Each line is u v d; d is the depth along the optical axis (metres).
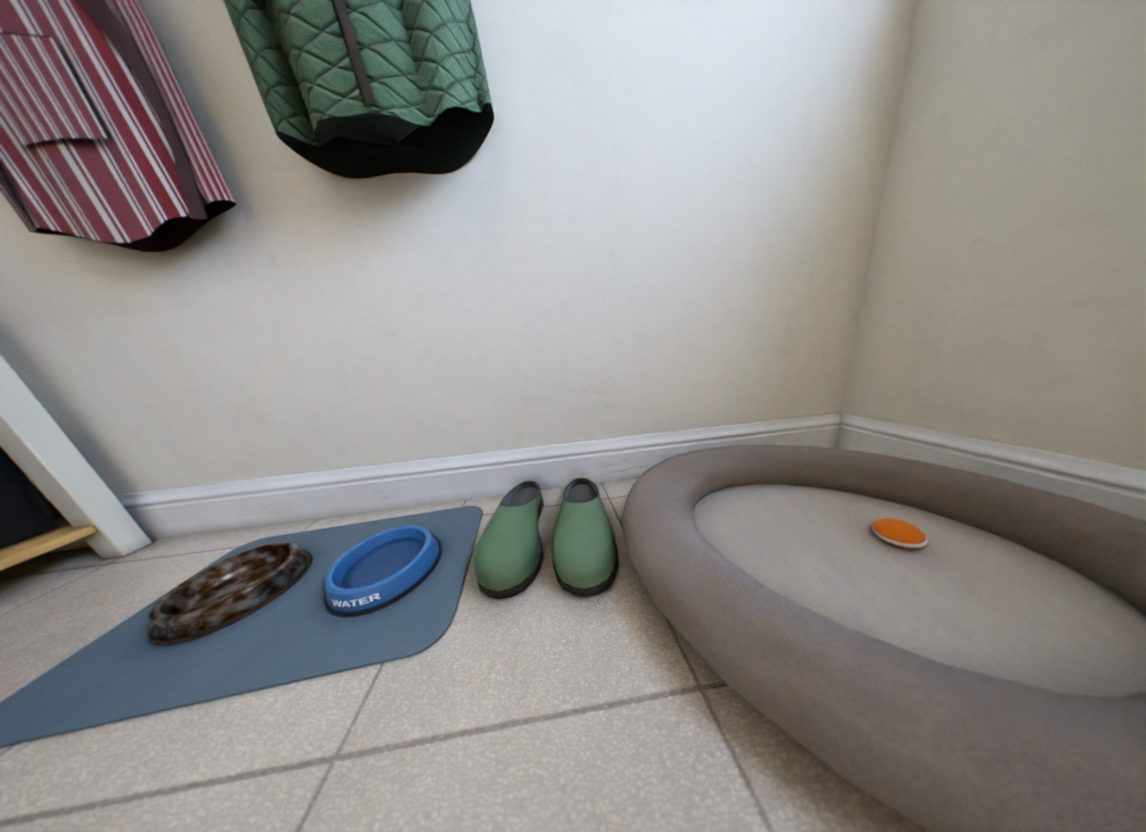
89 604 0.399
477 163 0.442
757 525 0.394
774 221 0.518
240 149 0.407
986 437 0.449
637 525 0.355
